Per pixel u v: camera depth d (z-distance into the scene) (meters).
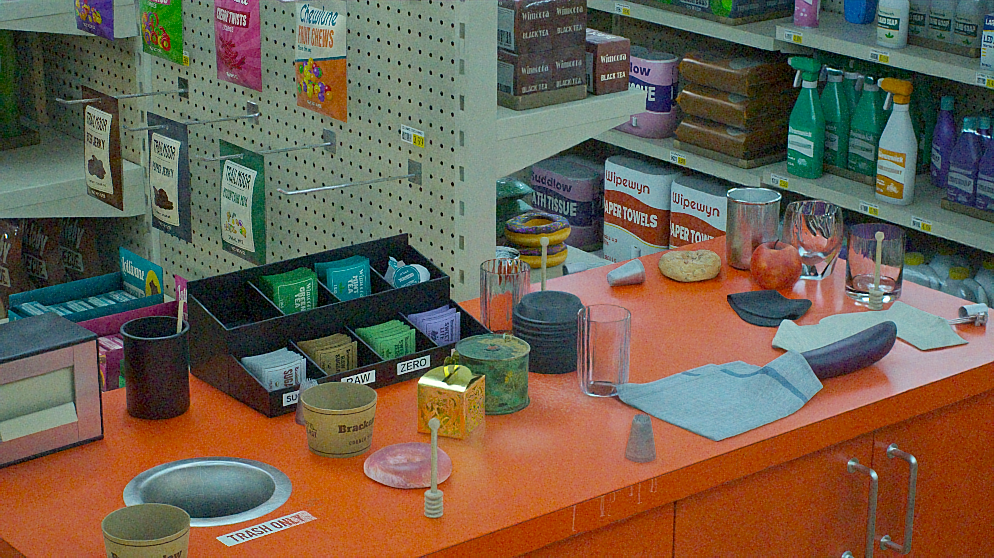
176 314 3.402
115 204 3.398
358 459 2.337
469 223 2.886
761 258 2.894
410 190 3.004
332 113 2.820
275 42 3.221
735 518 2.439
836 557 2.582
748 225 2.964
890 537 2.643
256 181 3.023
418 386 2.394
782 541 2.506
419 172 2.974
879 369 2.618
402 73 2.963
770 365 2.522
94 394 2.363
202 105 3.436
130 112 3.643
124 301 3.389
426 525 2.174
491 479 2.287
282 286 2.577
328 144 3.145
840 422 2.483
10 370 2.280
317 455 2.347
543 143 2.963
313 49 2.812
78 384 2.345
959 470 2.700
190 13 3.408
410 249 2.747
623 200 5.188
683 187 5.005
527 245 3.206
